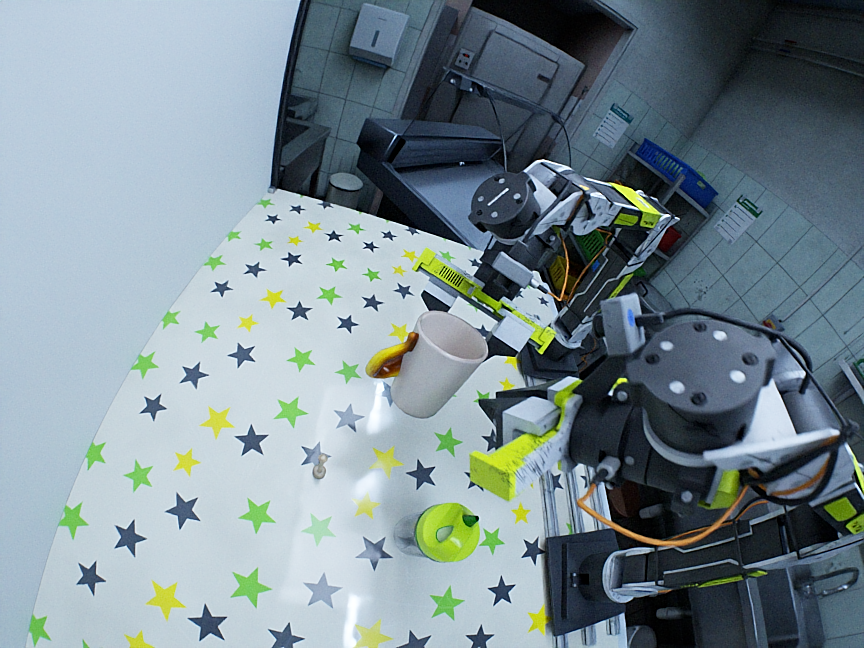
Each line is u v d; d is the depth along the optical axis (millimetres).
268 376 498
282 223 776
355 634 276
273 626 247
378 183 1423
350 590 320
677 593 954
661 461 139
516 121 4079
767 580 573
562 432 187
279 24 467
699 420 95
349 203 2121
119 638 138
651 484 147
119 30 160
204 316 515
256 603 261
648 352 133
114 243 298
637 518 1450
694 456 108
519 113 3985
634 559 319
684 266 1735
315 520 374
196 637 193
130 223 321
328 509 393
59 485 204
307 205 870
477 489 497
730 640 401
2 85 73
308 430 465
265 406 461
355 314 668
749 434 97
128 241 327
